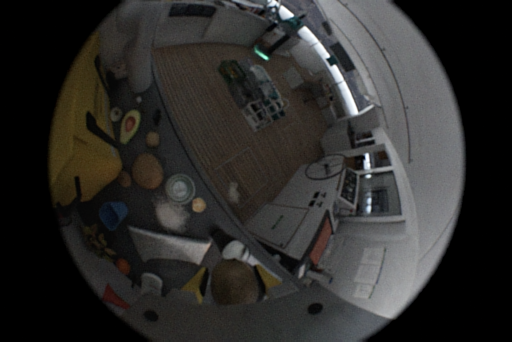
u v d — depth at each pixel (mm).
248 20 1195
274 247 884
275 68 2550
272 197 1794
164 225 274
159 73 949
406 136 784
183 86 1168
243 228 429
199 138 1260
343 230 1210
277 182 1905
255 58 2135
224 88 1546
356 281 501
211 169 1302
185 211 329
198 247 303
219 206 404
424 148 352
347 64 2640
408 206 587
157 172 259
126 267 111
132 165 219
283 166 2050
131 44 80
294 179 2037
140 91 251
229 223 414
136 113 225
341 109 3802
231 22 1129
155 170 255
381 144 1943
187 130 1181
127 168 227
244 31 1491
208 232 359
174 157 335
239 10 885
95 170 88
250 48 2113
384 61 556
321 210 1021
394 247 462
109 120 167
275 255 847
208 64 1411
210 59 1438
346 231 1164
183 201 319
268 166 1835
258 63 2158
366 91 2770
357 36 772
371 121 2885
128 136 222
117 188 194
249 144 1678
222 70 1498
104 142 126
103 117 126
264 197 1700
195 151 1215
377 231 815
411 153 693
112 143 171
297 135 2501
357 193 1304
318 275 594
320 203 1207
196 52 1283
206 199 381
